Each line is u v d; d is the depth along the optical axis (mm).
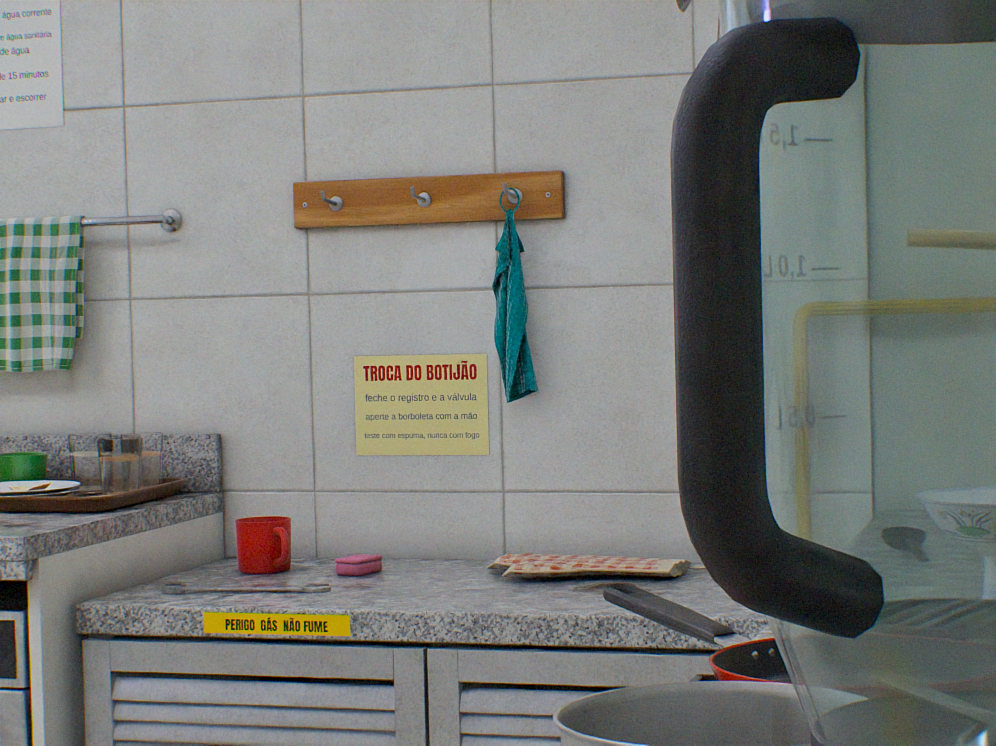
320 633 2536
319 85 3040
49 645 2592
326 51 3034
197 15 3093
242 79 3076
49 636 2592
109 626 2622
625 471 2927
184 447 3103
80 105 3157
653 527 2919
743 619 2381
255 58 3068
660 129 2892
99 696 2625
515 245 2903
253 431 3094
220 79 3086
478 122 2970
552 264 2946
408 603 2565
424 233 3001
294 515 3080
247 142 3078
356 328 3039
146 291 3137
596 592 2616
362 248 3031
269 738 2562
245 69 3074
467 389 2990
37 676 2577
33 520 2742
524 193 2936
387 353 3026
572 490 2951
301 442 3072
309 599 2623
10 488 2980
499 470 2982
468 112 2974
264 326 3082
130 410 3153
